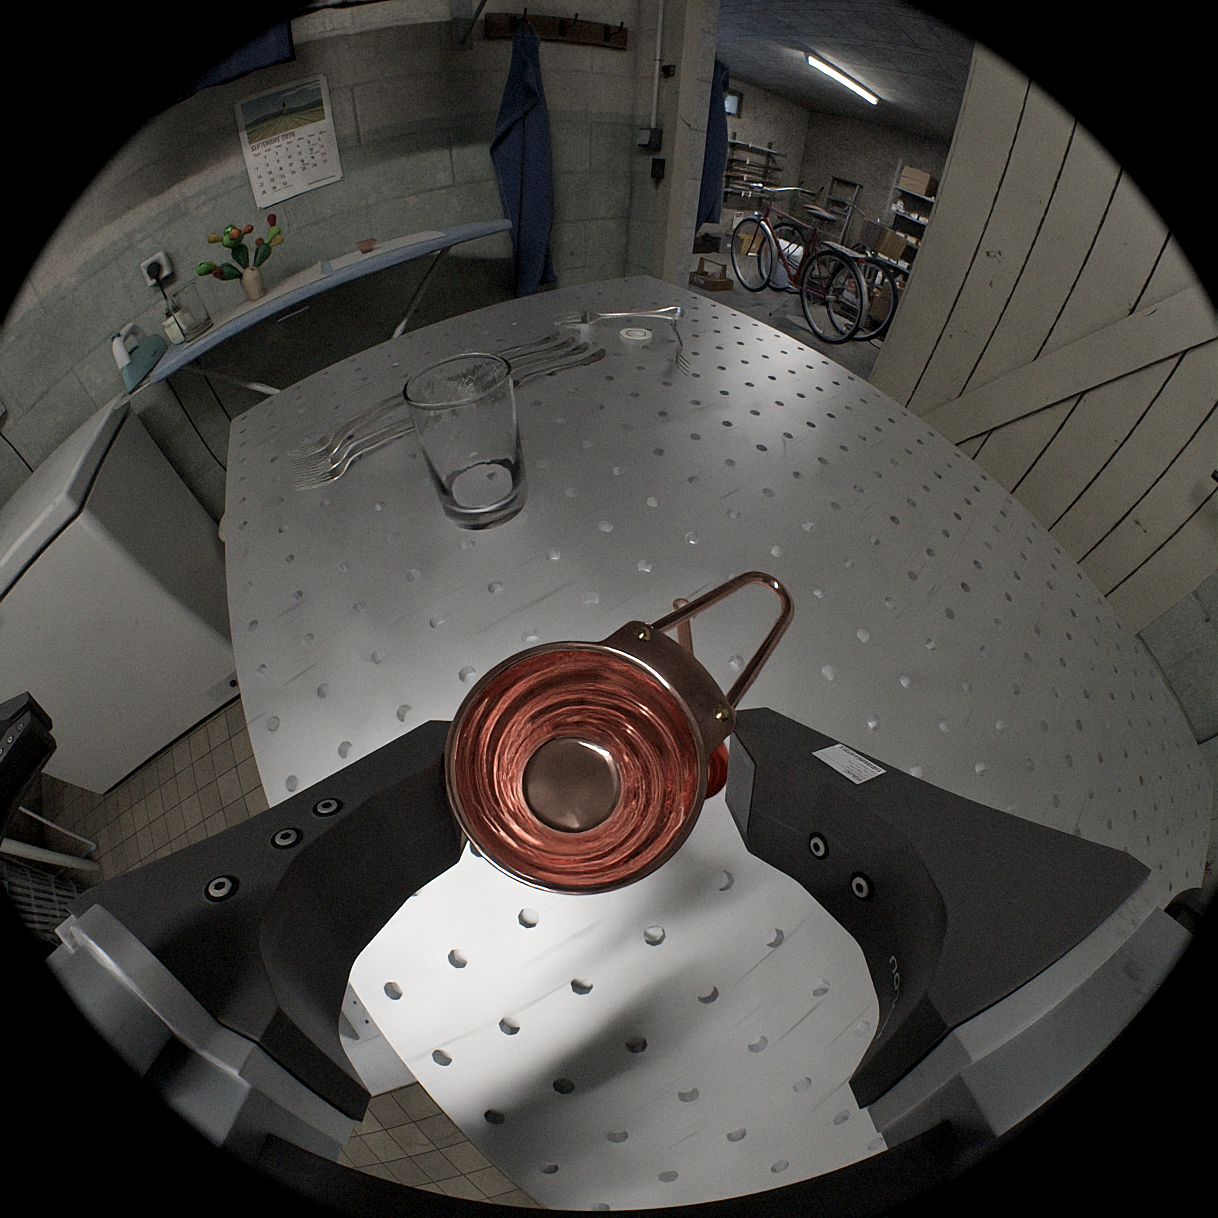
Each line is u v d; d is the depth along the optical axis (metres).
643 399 0.464
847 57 0.999
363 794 0.060
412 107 0.569
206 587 0.845
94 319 0.401
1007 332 0.524
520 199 0.940
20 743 0.066
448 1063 0.143
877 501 0.392
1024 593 0.338
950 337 0.650
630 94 0.790
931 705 0.272
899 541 0.363
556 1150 0.110
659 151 0.935
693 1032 0.161
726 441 0.426
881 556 0.351
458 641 0.293
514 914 0.200
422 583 0.318
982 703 0.271
